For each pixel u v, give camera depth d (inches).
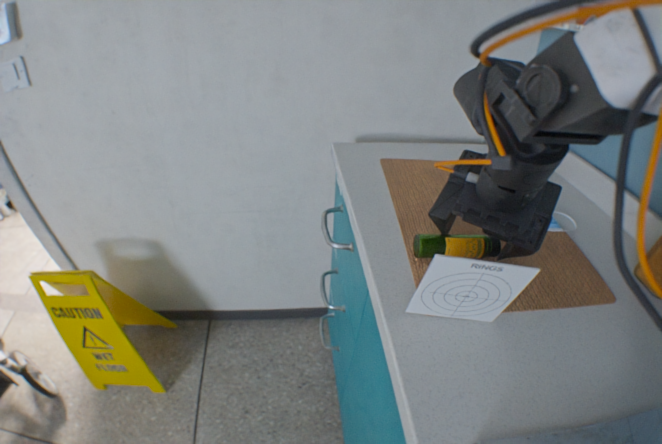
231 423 36.58
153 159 30.46
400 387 10.15
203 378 42.03
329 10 22.23
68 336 33.08
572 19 3.32
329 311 43.13
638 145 16.59
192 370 42.99
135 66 23.82
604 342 10.83
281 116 28.65
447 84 27.23
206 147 30.17
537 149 8.18
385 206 19.24
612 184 18.29
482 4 21.84
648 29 3.64
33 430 30.63
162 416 36.46
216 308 49.20
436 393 9.79
